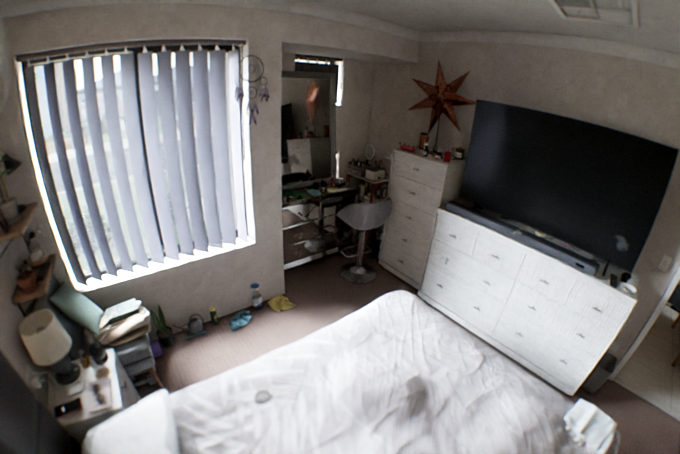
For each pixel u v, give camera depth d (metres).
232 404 1.159
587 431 0.938
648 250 1.491
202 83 1.732
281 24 1.819
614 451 0.850
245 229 2.323
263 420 1.110
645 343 2.075
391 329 1.640
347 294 2.869
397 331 1.628
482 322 2.268
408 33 2.469
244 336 2.304
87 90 1.346
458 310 2.450
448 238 2.386
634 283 1.433
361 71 3.096
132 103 1.516
